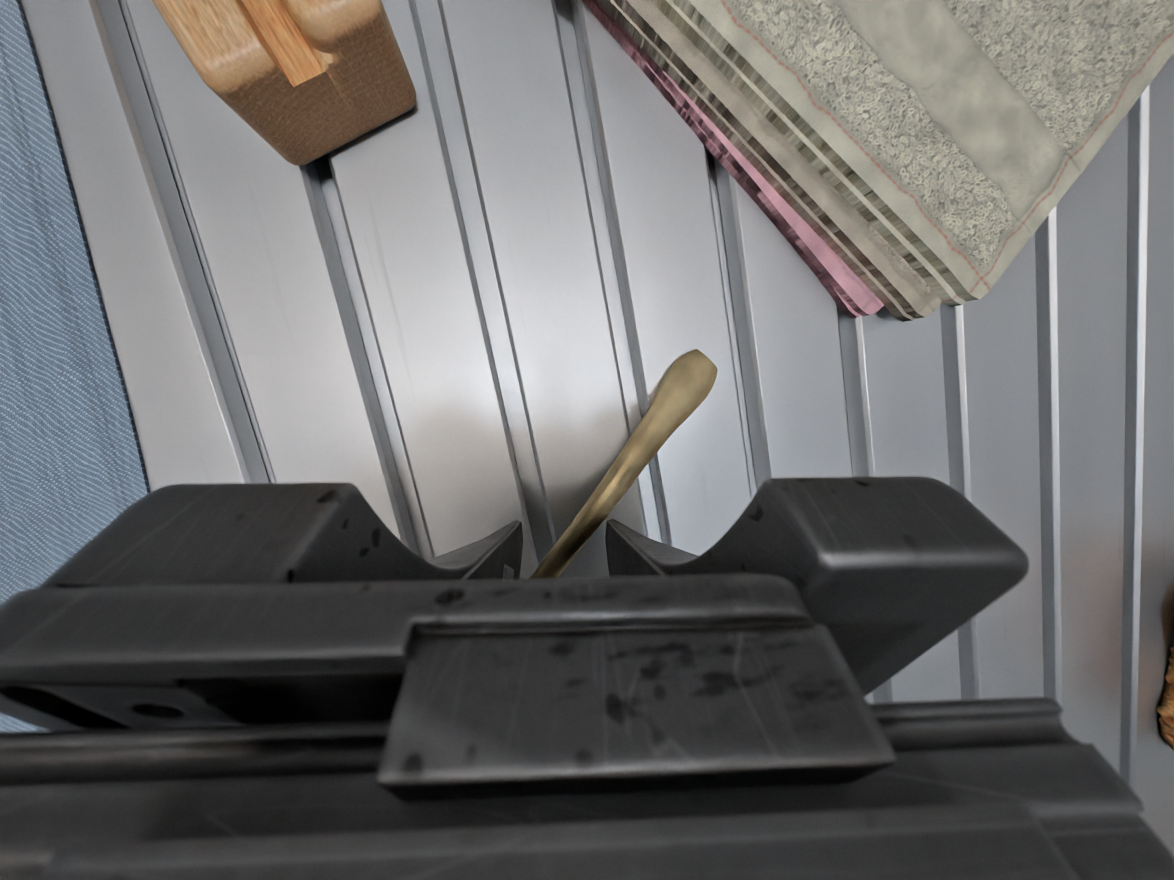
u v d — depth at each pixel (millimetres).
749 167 144
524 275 146
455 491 153
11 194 123
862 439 175
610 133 144
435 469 151
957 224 140
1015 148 139
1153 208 175
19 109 121
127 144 127
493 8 134
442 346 146
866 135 132
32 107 121
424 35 143
